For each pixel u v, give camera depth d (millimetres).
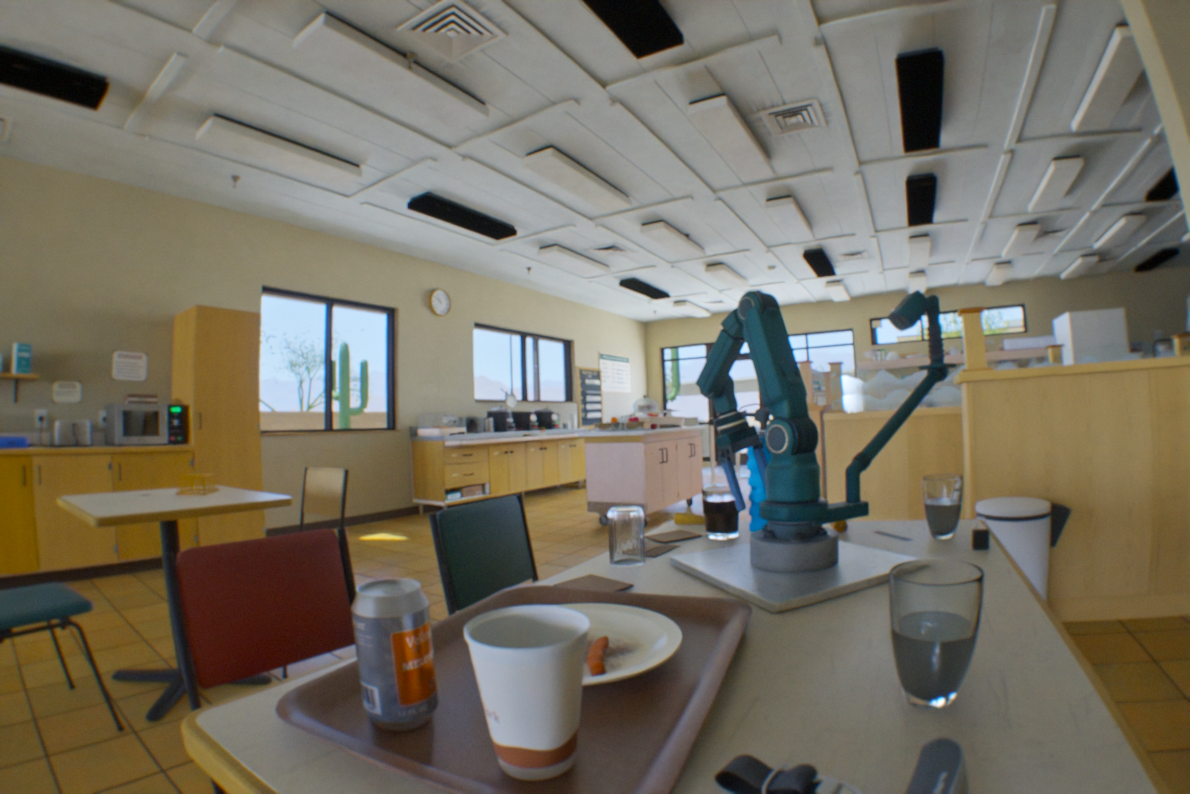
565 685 348
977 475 2179
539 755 340
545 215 5296
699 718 394
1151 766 236
